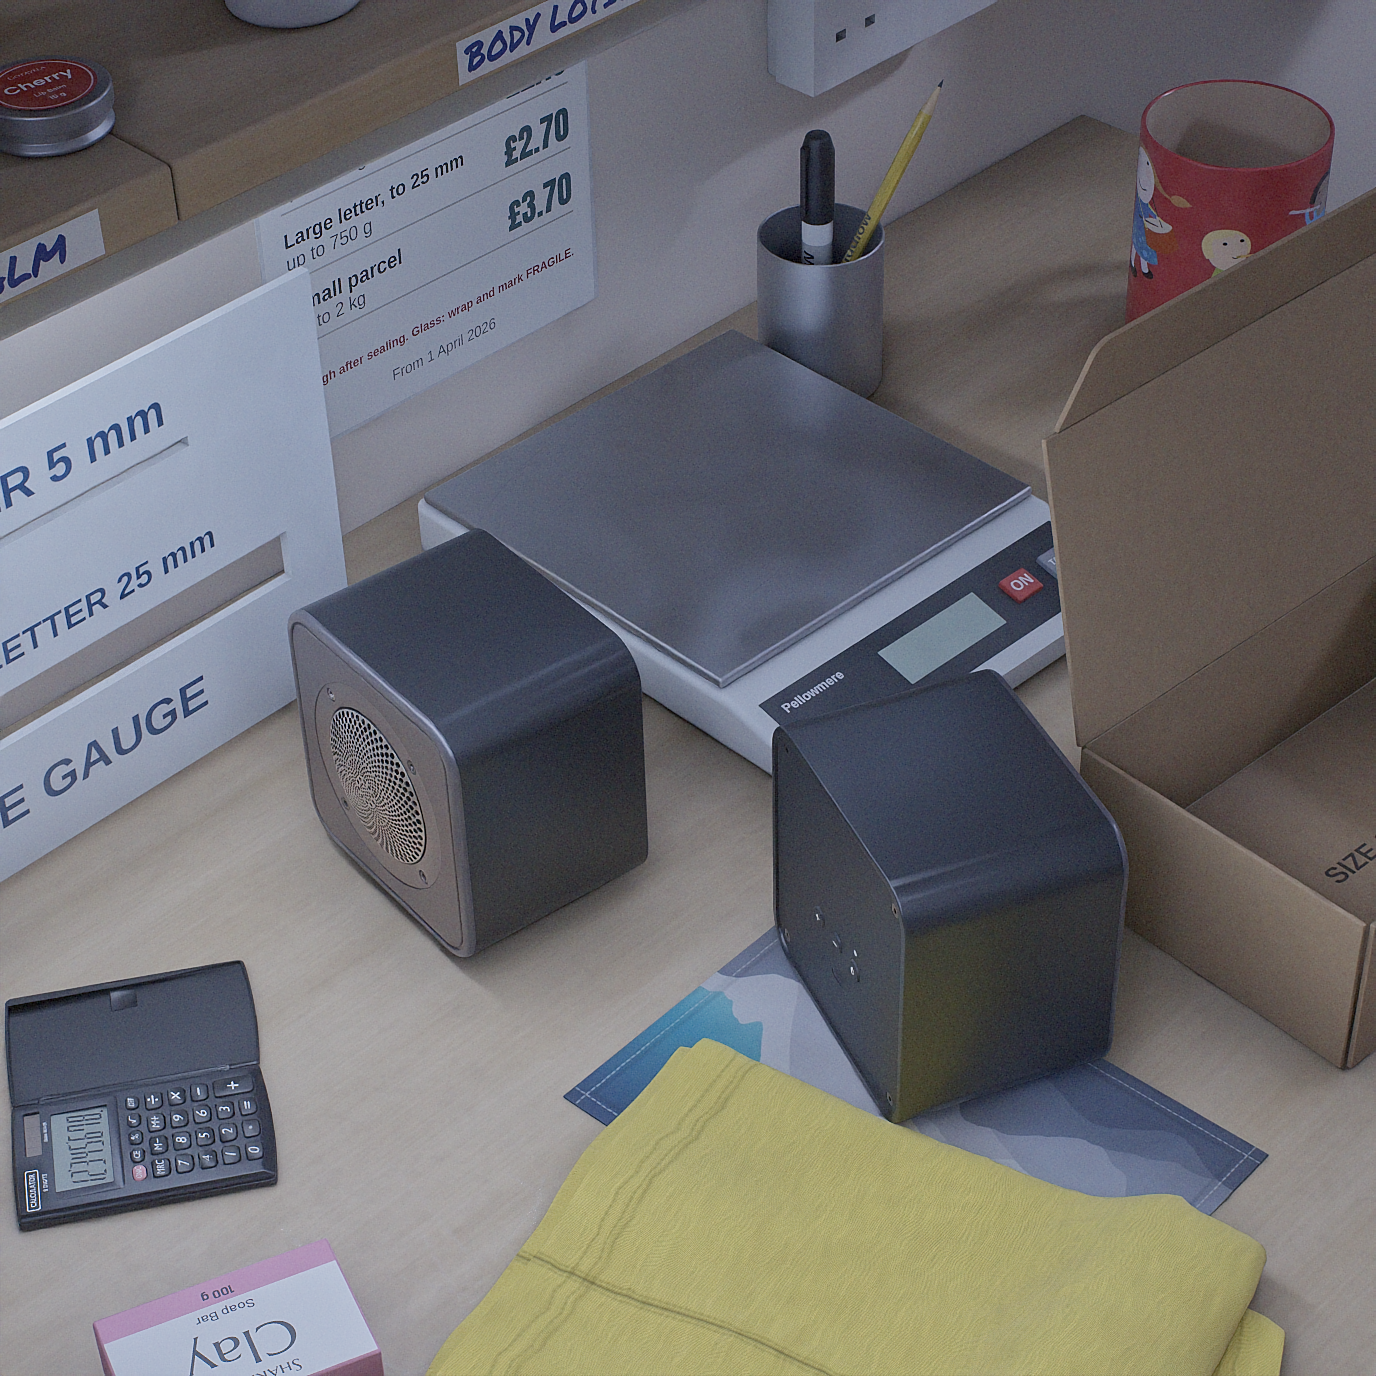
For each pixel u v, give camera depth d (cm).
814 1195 106.3
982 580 132.1
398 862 117.9
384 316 136.7
